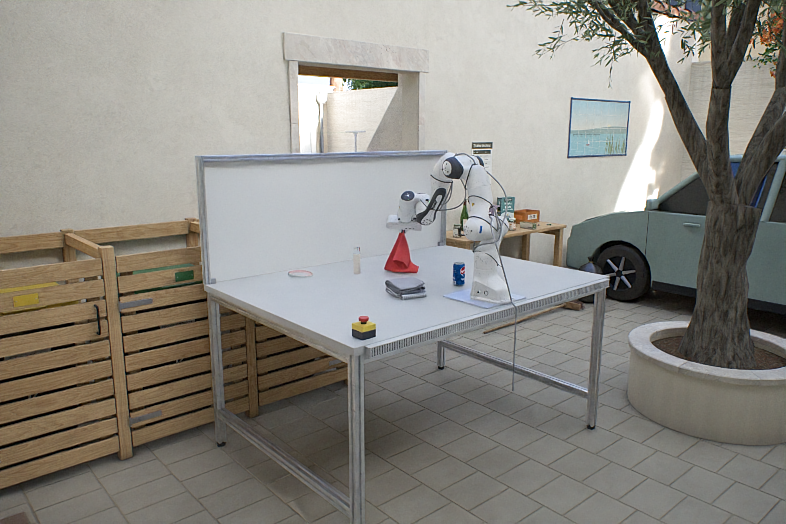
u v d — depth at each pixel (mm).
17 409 2890
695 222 5650
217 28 4049
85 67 3578
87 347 3052
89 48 3576
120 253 3866
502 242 6342
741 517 2794
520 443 3446
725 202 3551
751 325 5574
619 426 3650
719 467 3207
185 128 4012
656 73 3839
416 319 2639
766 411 3399
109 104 3692
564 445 3426
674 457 3304
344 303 2883
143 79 3796
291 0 4366
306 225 3611
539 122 6436
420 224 3402
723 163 3406
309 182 3579
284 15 4349
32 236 3480
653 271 6014
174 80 3919
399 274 3475
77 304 2992
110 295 3089
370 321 2610
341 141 14653
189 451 3353
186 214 4105
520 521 2762
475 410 3853
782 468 3202
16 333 2956
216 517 2781
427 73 5312
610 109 7262
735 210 3534
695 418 3516
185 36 3922
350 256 3863
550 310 5915
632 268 6228
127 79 3736
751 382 3348
